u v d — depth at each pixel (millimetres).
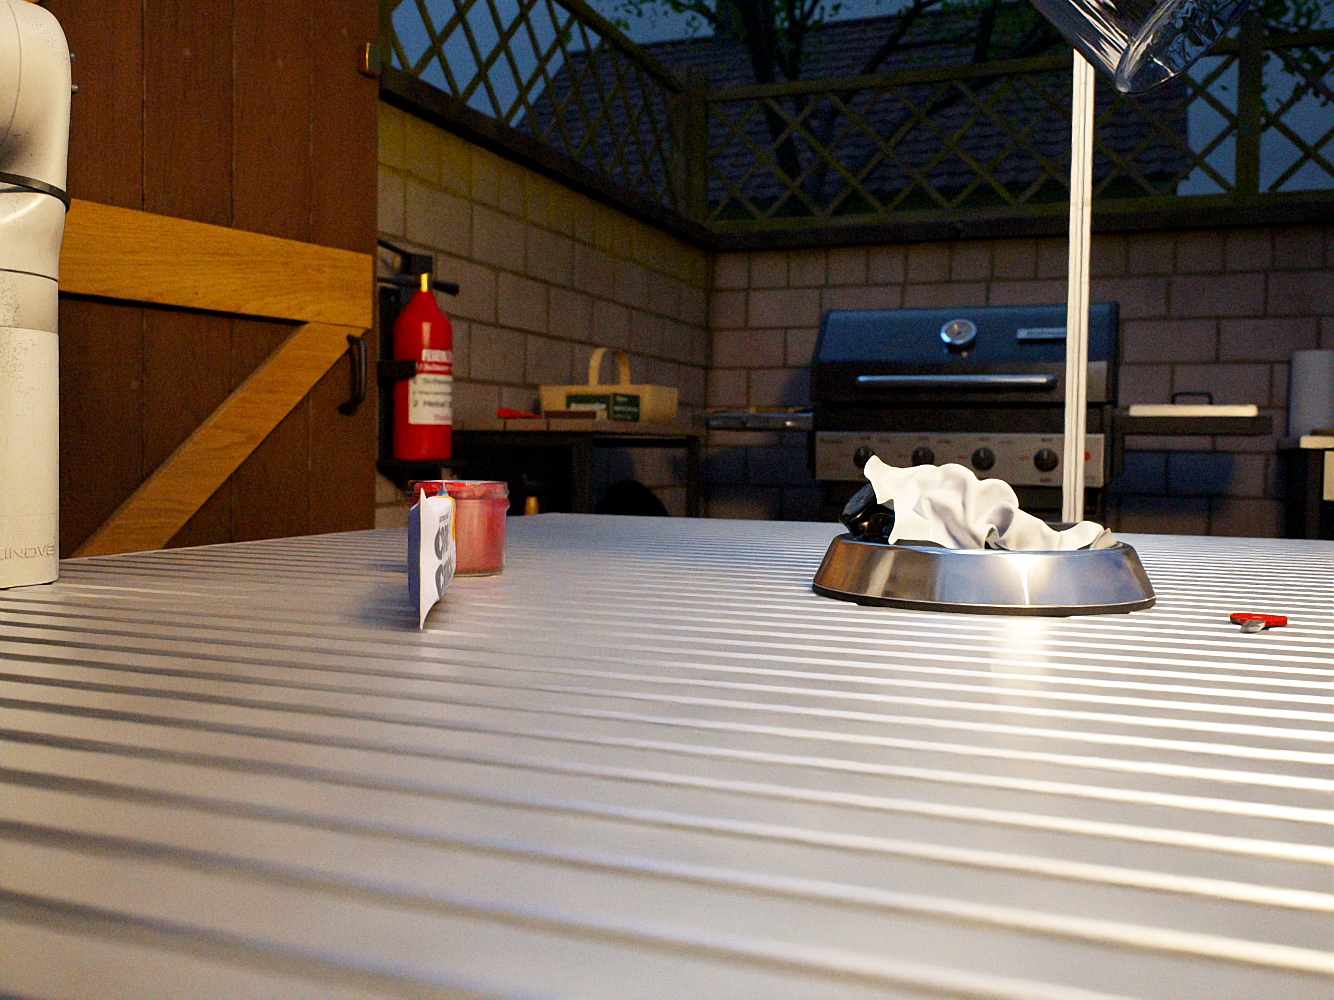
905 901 225
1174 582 802
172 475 1571
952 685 433
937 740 348
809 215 12441
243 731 353
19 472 678
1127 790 299
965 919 220
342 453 1836
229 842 250
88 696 391
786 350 3916
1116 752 337
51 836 257
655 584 739
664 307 3635
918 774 315
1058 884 233
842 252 3840
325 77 1787
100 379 1503
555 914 216
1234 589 762
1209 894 234
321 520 1806
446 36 2704
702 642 519
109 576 740
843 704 396
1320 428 3244
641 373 3483
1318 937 209
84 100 1474
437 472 2412
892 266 3785
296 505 1765
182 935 206
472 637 524
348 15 1820
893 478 707
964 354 2931
